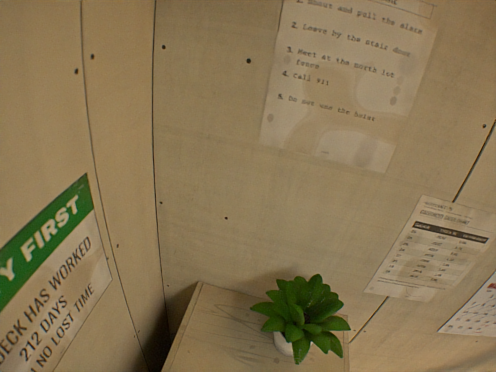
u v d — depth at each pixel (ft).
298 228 1.761
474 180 1.341
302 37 1.181
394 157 1.389
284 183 1.609
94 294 1.288
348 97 1.282
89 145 1.056
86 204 1.114
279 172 1.579
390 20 1.055
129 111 1.300
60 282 1.002
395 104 1.245
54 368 0.981
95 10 0.850
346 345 1.903
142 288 1.954
